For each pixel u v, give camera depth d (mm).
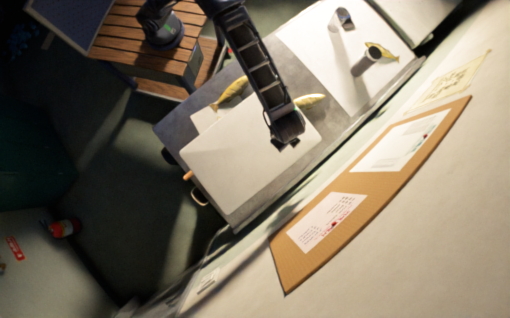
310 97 1197
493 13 666
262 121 1033
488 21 660
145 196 2053
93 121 2083
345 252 364
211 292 672
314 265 385
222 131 1031
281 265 485
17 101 1662
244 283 563
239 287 561
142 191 2055
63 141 2075
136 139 2075
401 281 217
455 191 254
